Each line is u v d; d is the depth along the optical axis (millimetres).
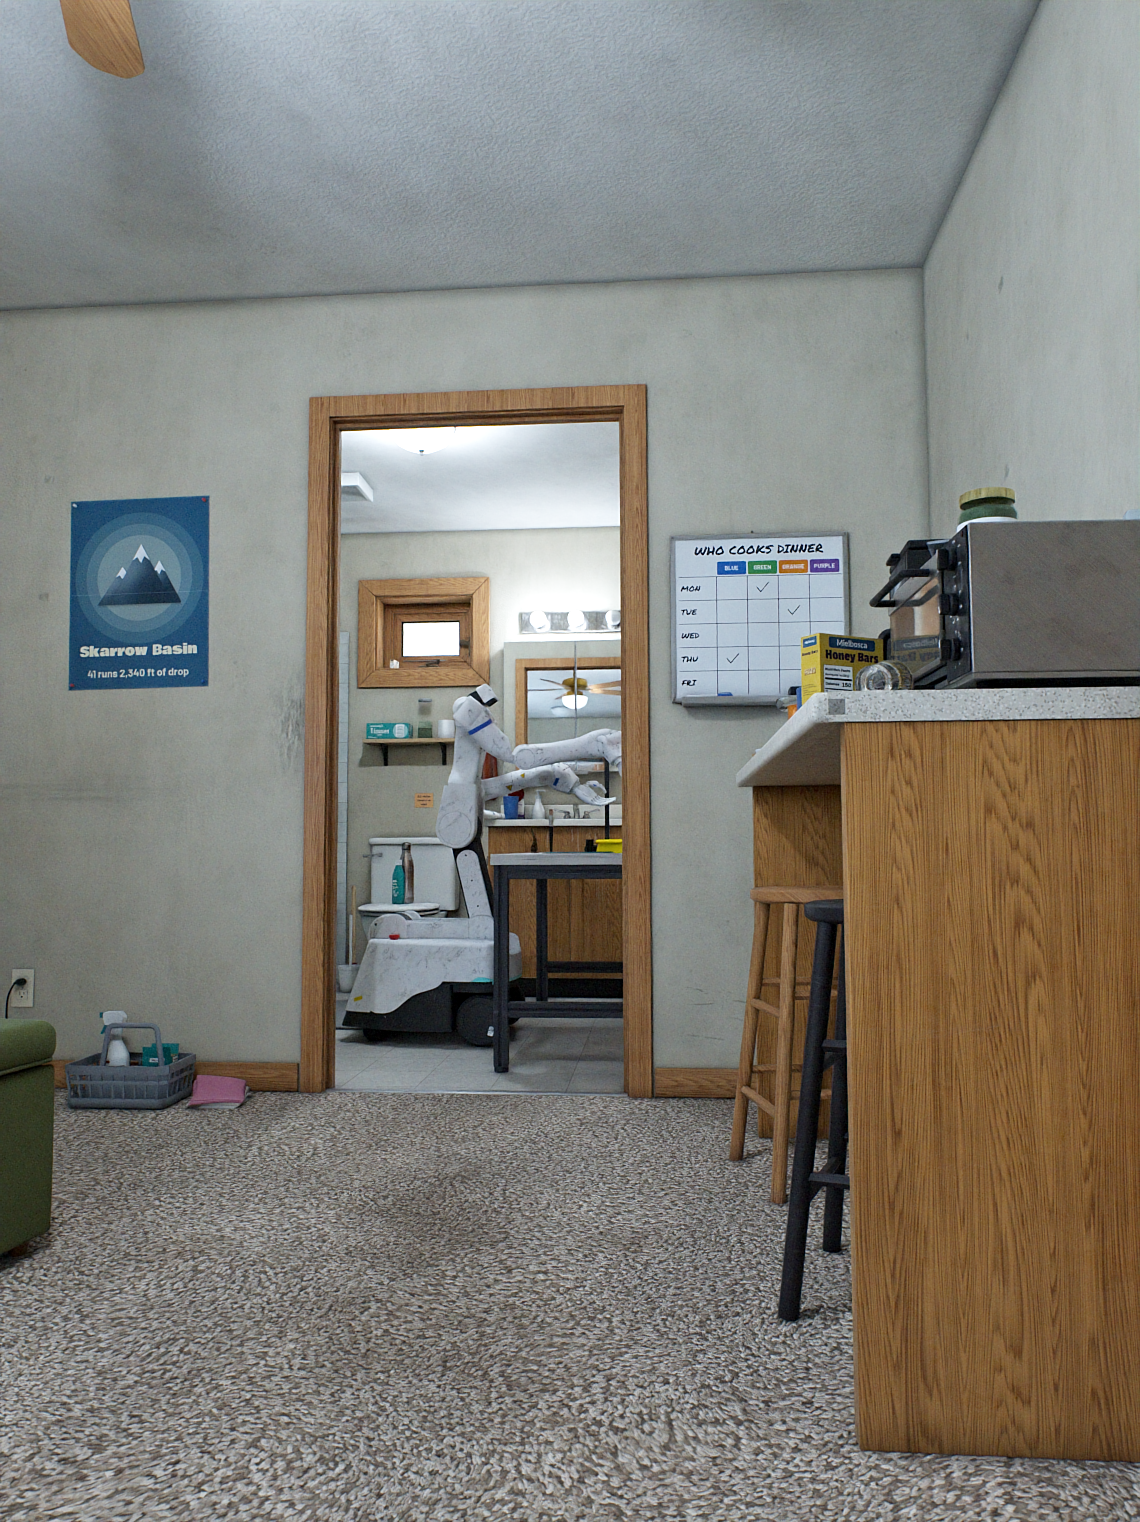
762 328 3375
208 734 3437
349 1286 1847
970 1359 1333
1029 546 1413
